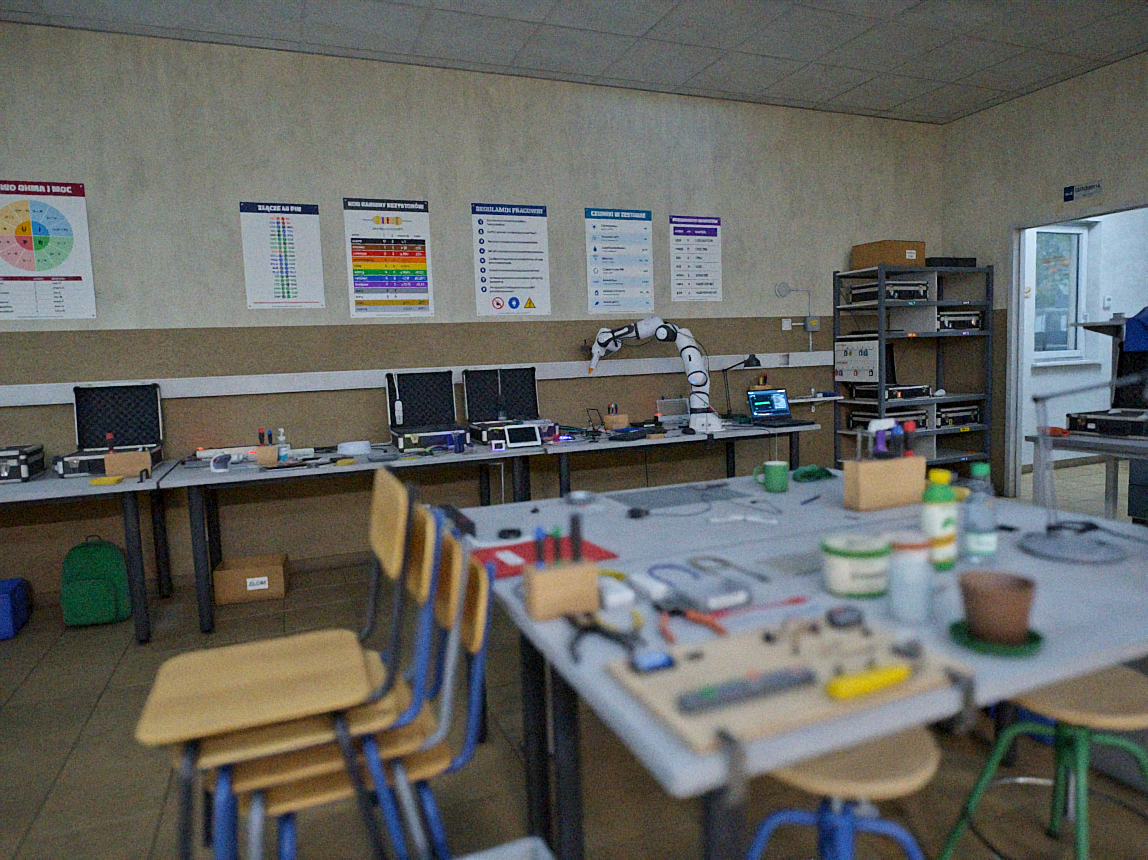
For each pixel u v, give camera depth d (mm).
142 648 3234
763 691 973
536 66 4472
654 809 1955
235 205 4068
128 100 3838
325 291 4280
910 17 3964
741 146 5269
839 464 5778
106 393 3802
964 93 5234
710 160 5182
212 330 4071
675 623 1297
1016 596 1091
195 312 4032
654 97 4982
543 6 3707
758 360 4919
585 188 4842
